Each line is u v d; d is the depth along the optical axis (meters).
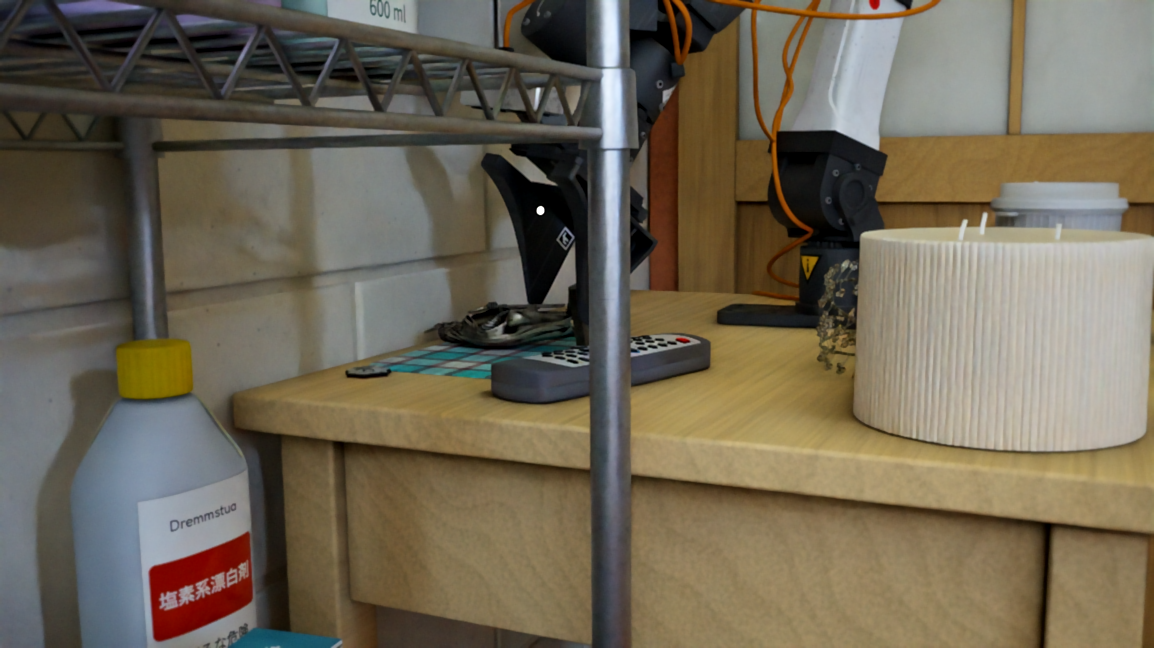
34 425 0.575
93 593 0.510
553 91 0.731
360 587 0.708
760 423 0.595
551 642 1.164
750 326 0.963
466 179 0.959
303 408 0.669
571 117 0.450
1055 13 1.119
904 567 0.558
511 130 0.402
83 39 0.333
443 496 0.671
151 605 0.507
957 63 1.164
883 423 0.571
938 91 1.176
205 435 0.531
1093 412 0.527
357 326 0.833
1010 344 0.523
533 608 0.655
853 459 0.530
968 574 0.545
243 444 0.720
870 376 0.582
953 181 1.170
